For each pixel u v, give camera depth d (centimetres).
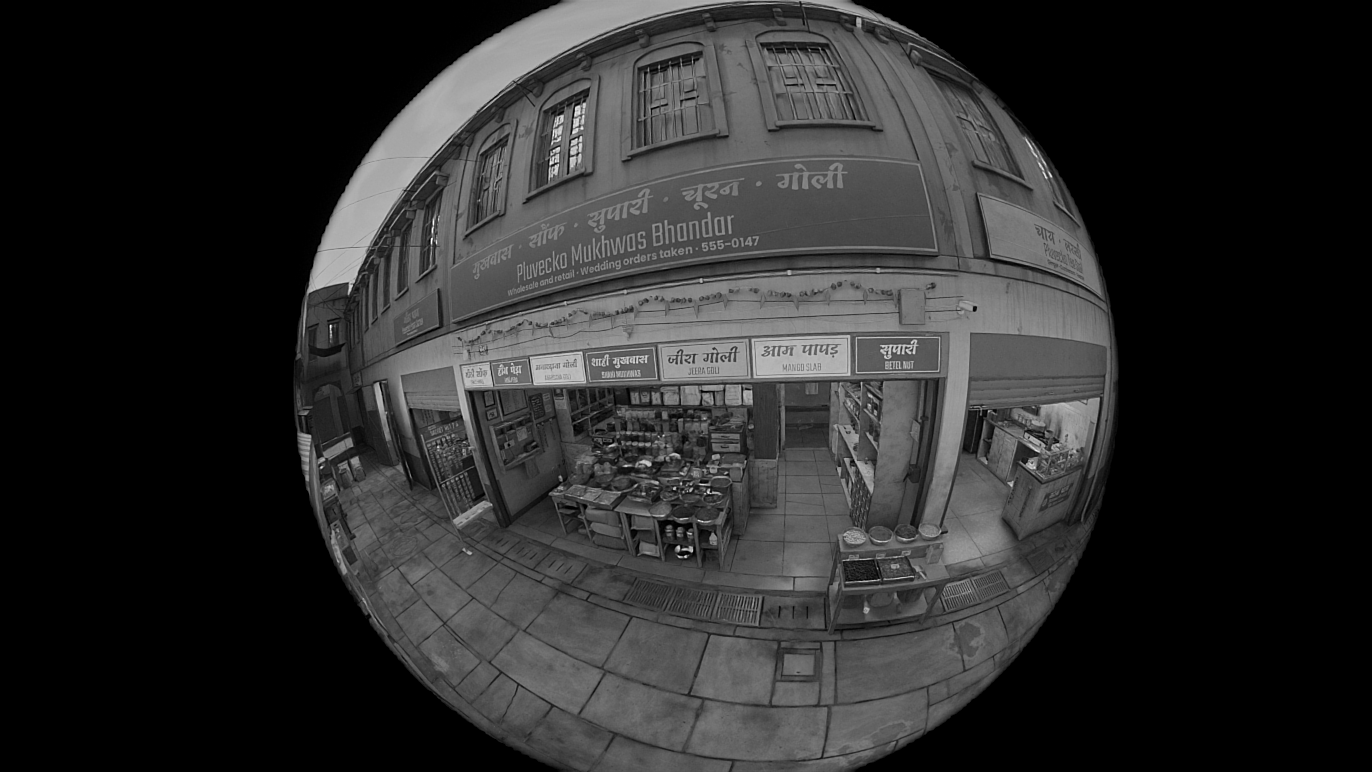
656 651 181.8
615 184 202.0
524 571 264.6
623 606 231.7
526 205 226.7
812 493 410.3
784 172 162.6
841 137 152.8
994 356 155.9
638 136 193.0
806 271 181.4
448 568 235.6
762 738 94.0
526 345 256.6
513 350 262.8
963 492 323.4
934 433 183.6
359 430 633.2
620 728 102.3
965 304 146.9
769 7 99.0
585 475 350.9
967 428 433.5
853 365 188.0
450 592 198.8
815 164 155.9
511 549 299.5
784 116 163.3
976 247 143.5
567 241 212.2
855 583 166.1
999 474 316.7
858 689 118.7
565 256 215.3
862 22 79.6
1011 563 164.6
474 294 253.3
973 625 124.9
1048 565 115.4
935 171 136.5
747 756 77.7
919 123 127.0
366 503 299.8
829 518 345.1
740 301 199.2
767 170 165.0
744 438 414.8
